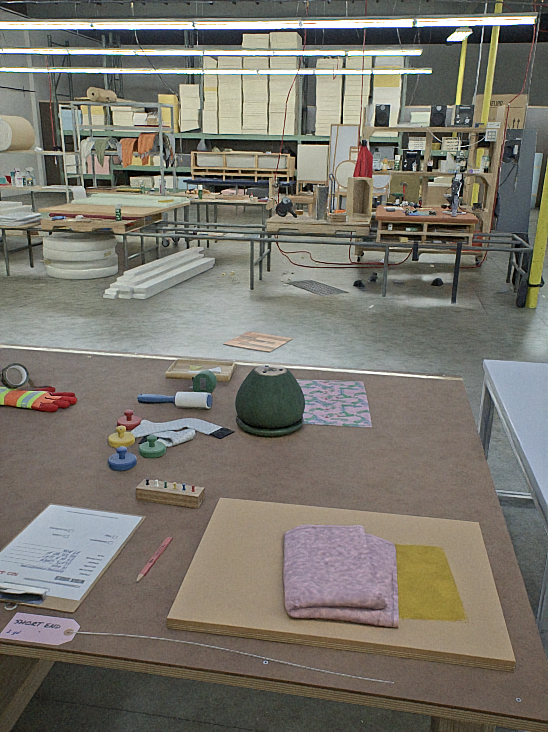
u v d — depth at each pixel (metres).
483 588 1.211
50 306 6.858
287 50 11.250
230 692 2.153
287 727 2.032
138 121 17.531
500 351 5.673
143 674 2.219
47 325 6.182
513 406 2.310
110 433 1.853
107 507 1.487
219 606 1.150
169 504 1.503
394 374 2.360
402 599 1.173
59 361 2.428
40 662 1.937
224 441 1.817
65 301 7.074
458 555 1.304
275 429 1.837
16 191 18.539
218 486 1.583
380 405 2.083
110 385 2.206
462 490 1.588
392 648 1.073
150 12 17.925
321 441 1.828
